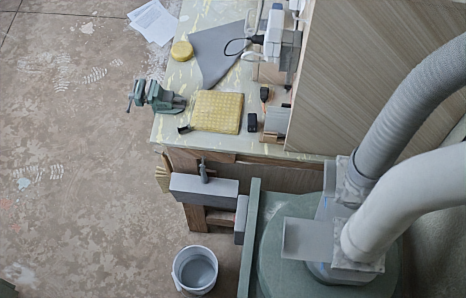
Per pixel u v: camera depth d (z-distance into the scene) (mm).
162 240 2230
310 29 925
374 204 705
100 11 2841
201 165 1452
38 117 2516
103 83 2610
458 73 665
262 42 1110
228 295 2123
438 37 889
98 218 2274
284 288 1200
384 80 1037
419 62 965
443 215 1177
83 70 2649
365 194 927
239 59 1543
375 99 1107
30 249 2204
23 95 2577
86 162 2402
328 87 1090
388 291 1196
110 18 2815
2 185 2344
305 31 1019
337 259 919
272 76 1461
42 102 2557
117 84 2607
